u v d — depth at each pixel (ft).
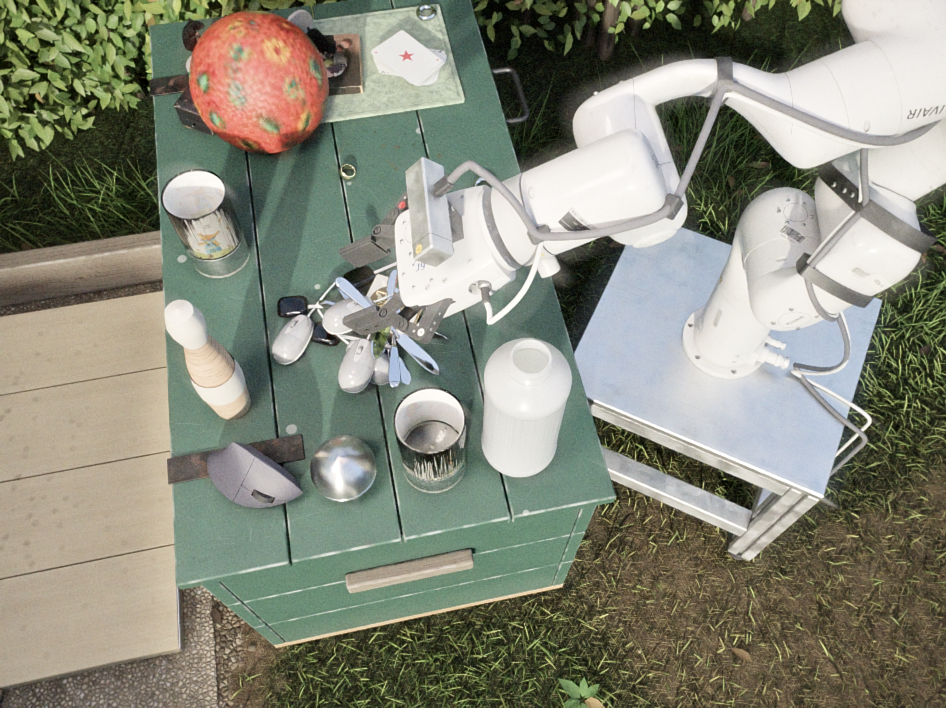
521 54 6.782
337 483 2.971
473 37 4.270
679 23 6.658
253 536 3.088
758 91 2.338
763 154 6.320
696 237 4.502
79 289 5.642
